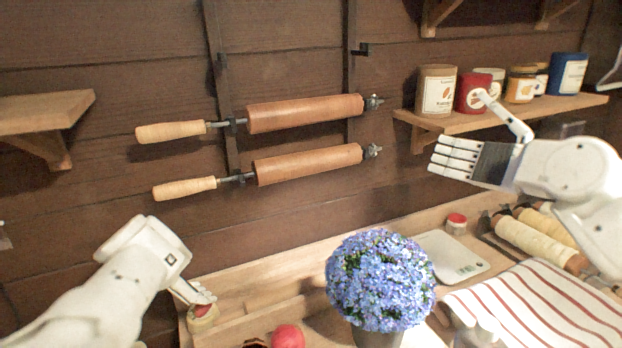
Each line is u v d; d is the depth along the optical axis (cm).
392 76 87.0
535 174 44.8
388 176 99.7
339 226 99.3
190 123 62.4
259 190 83.8
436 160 63.8
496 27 94.9
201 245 83.0
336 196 94.6
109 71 61.6
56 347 29.3
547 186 43.0
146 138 59.6
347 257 64.3
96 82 61.5
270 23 69.8
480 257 97.8
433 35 84.7
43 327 32.8
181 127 61.5
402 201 106.2
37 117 42.1
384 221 106.4
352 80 80.0
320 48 76.8
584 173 39.9
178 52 65.0
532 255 94.2
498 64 100.7
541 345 67.5
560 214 43.6
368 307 58.4
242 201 83.0
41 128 42.7
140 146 68.7
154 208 74.7
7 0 52.7
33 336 33.3
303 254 95.1
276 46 72.1
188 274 84.7
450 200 115.8
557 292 79.3
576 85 95.7
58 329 31.2
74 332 31.2
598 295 76.3
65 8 55.8
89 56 59.6
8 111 45.2
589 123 131.6
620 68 104.9
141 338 86.2
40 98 53.6
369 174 96.4
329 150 76.7
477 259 97.0
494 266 96.7
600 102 95.2
